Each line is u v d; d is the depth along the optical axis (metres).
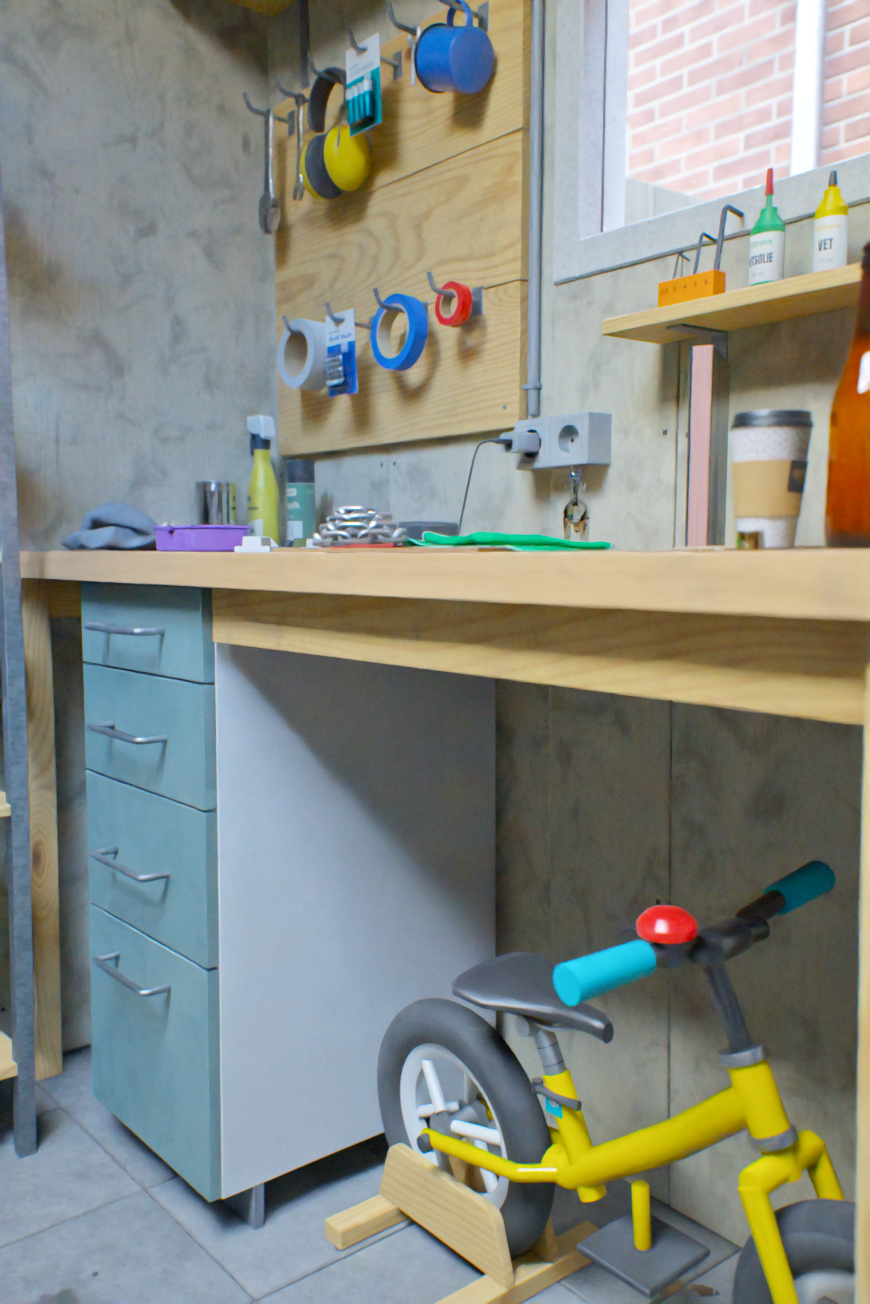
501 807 1.752
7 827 1.647
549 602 0.873
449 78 1.604
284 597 1.254
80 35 1.912
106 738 1.625
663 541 1.477
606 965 0.986
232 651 1.413
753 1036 1.420
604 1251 1.214
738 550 0.844
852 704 0.731
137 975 1.587
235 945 1.446
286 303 2.100
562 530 1.615
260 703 1.443
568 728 1.630
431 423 1.797
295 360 2.000
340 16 1.949
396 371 1.859
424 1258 1.440
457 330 1.736
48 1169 1.651
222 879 1.427
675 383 1.448
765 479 0.901
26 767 1.639
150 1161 1.667
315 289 2.024
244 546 1.333
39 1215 1.540
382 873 1.588
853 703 0.730
